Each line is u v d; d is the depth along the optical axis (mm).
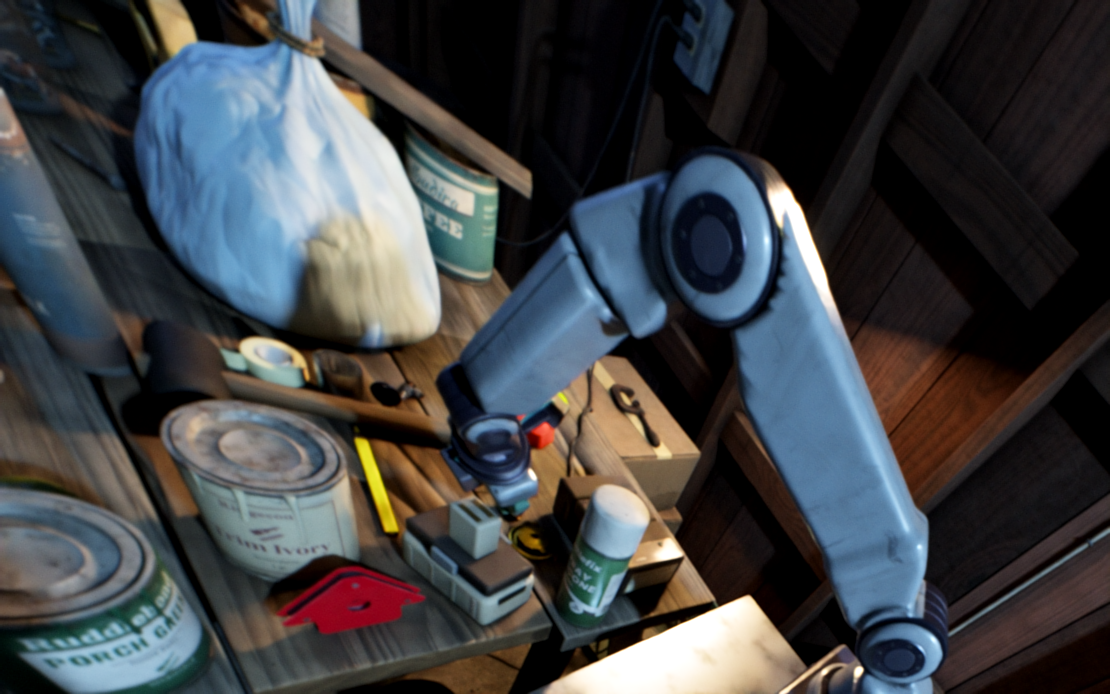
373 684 1057
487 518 482
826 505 326
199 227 494
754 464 1299
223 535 410
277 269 519
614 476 699
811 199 1016
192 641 372
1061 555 933
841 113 928
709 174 217
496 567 516
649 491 1239
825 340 258
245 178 481
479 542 489
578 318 280
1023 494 942
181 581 417
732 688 741
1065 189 761
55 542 301
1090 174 738
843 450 297
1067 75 719
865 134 845
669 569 702
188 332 469
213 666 402
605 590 568
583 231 253
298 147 495
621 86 1228
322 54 499
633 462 1097
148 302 514
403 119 684
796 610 1320
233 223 489
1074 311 770
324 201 520
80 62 609
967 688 1158
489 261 830
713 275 241
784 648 859
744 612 845
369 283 574
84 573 301
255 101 477
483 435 362
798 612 1318
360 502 540
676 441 1212
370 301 587
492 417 355
